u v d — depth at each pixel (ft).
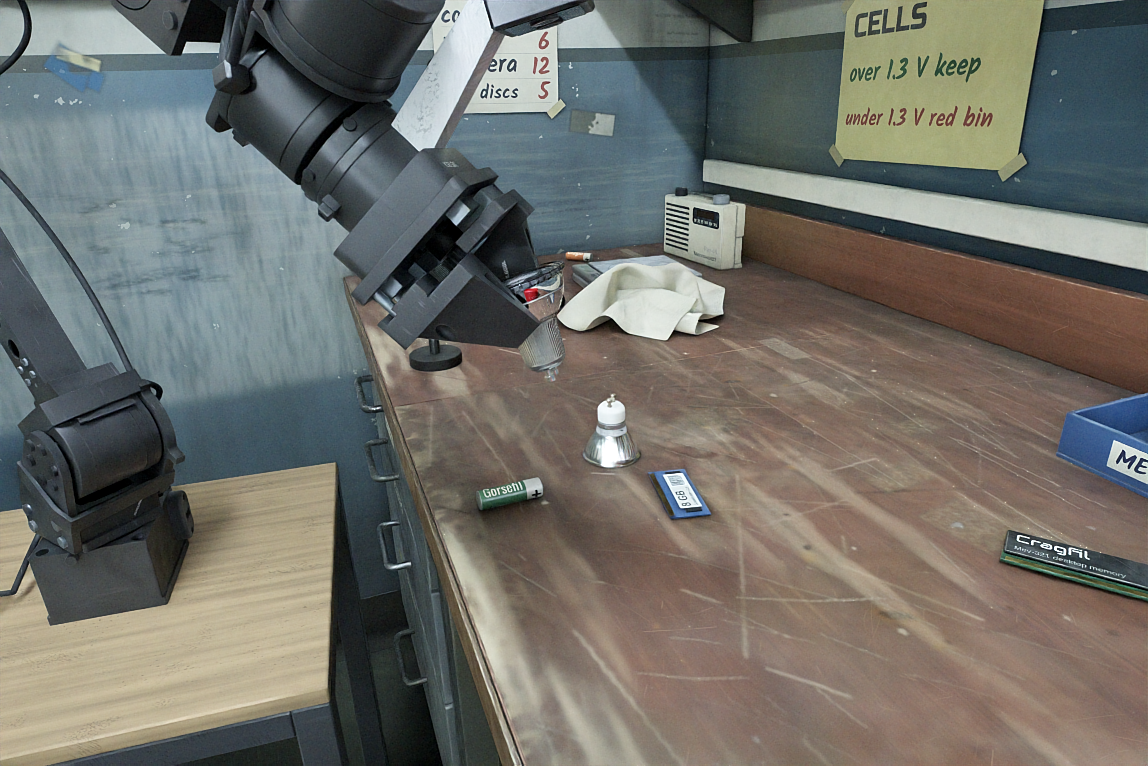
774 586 1.480
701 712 1.190
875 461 1.948
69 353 1.896
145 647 1.901
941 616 1.384
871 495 1.791
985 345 2.751
